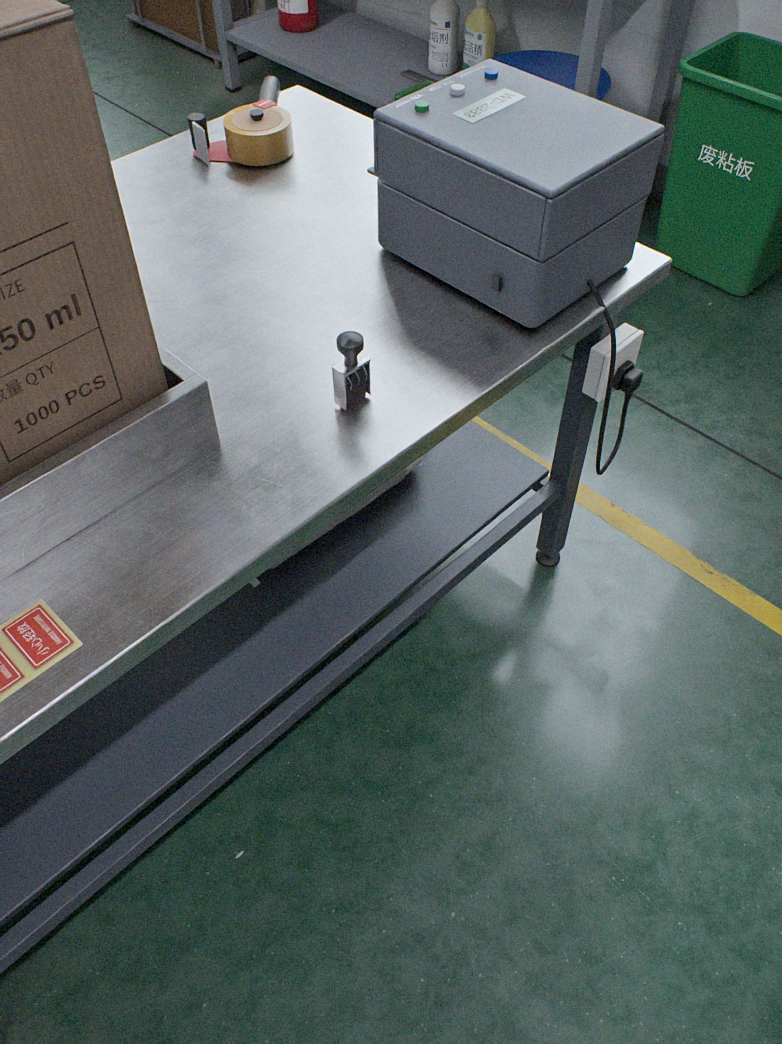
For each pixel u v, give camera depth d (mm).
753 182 2039
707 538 1734
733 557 1702
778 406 1984
